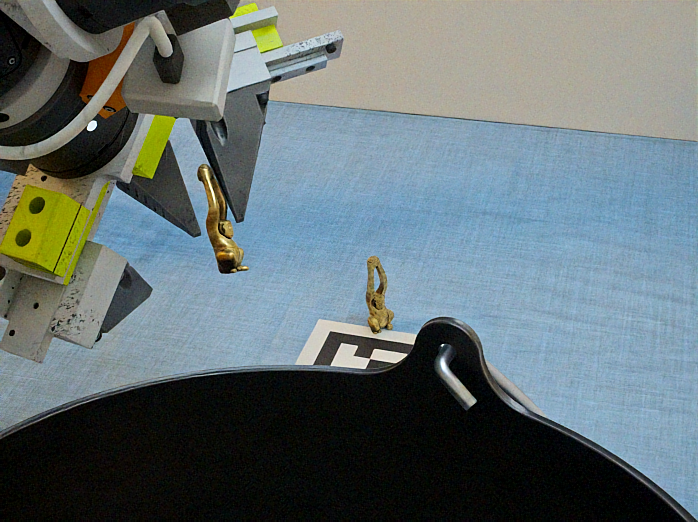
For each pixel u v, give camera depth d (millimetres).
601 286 988
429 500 553
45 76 474
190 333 944
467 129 1212
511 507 534
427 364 527
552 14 1153
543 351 919
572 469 508
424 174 1140
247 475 560
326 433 554
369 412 547
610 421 853
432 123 1224
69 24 428
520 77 1193
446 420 537
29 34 463
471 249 1035
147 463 544
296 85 1254
